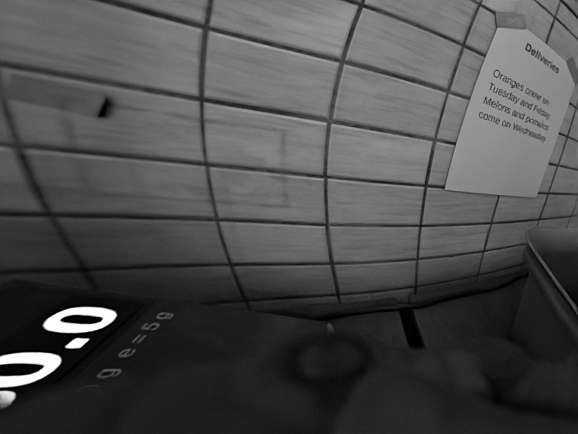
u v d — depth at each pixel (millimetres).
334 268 145
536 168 288
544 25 212
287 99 88
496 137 228
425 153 182
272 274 101
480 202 247
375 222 167
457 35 159
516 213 296
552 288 119
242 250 81
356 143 137
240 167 74
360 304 151
